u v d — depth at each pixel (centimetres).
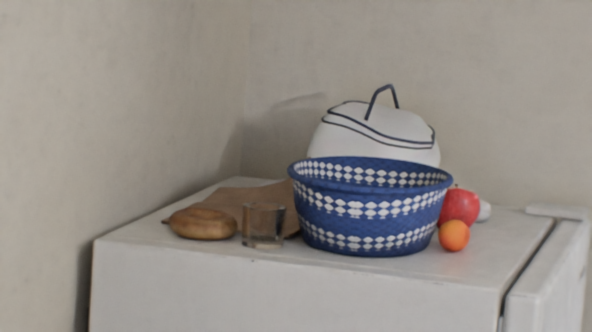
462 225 258.3
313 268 242.6
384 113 294.2
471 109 318.7
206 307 247.5
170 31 283.2
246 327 246.4
